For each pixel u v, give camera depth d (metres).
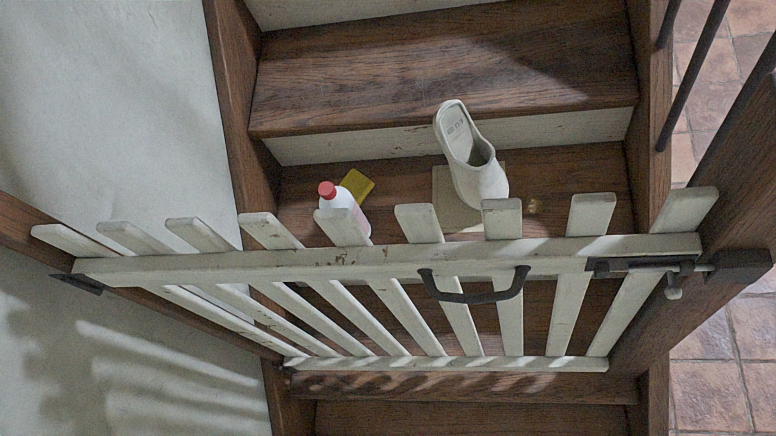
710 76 2.045
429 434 1.388
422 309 1.325
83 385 0.736
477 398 1.219
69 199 0.730
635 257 0.518
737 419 1.594
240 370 1.153
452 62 1.127
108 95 0.813
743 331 1.682
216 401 1.056
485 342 1.263
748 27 2.094
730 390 1.626
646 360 0.984
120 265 0.632
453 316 0.839
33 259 0.671
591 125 1.139
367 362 1.168
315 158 1.303
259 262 0.596
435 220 0.521
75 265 0.645
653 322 0.741
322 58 1.204
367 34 1.205
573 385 1.188
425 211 0.502
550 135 1.178
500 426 1.362
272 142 1.245
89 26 0.782
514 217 0.502
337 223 0.530
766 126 0.381
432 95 1.104
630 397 1.157
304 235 1.254
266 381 1.249
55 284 0.700
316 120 1.139
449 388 1.239
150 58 0.914
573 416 1.337
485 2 1.168
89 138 0.772
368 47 1.189
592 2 1.114
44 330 0.680
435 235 0.548
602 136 1.174
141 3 0.898
